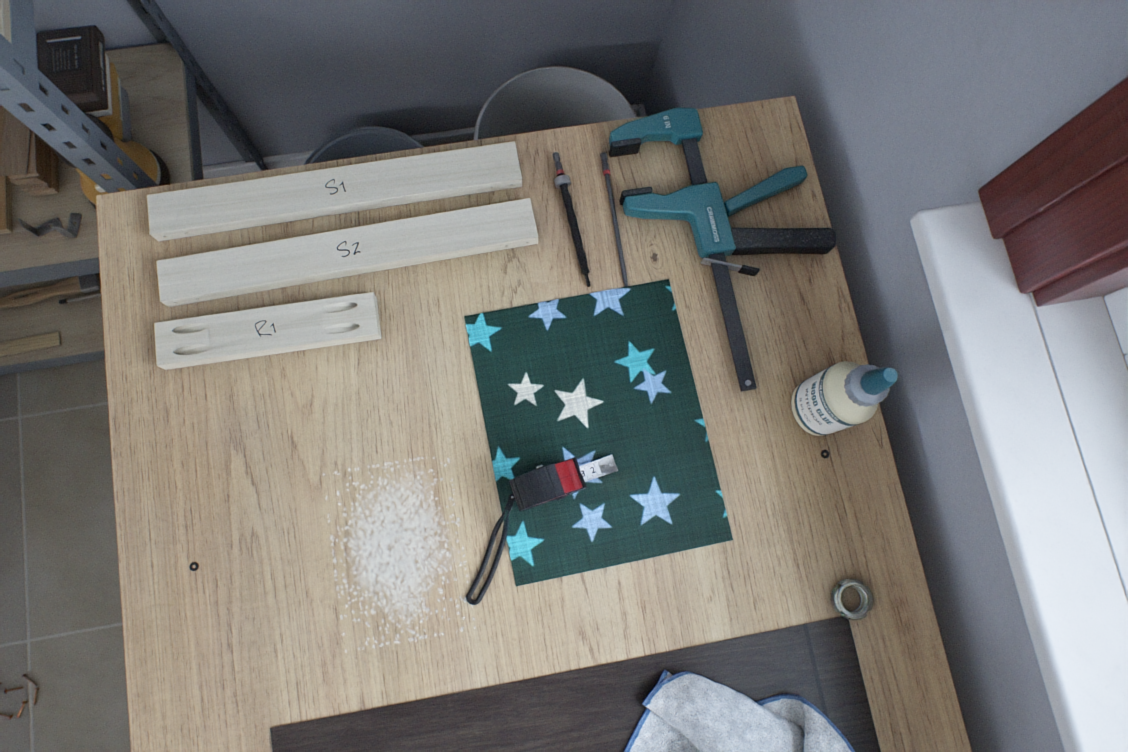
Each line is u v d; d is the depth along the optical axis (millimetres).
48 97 776
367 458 745
